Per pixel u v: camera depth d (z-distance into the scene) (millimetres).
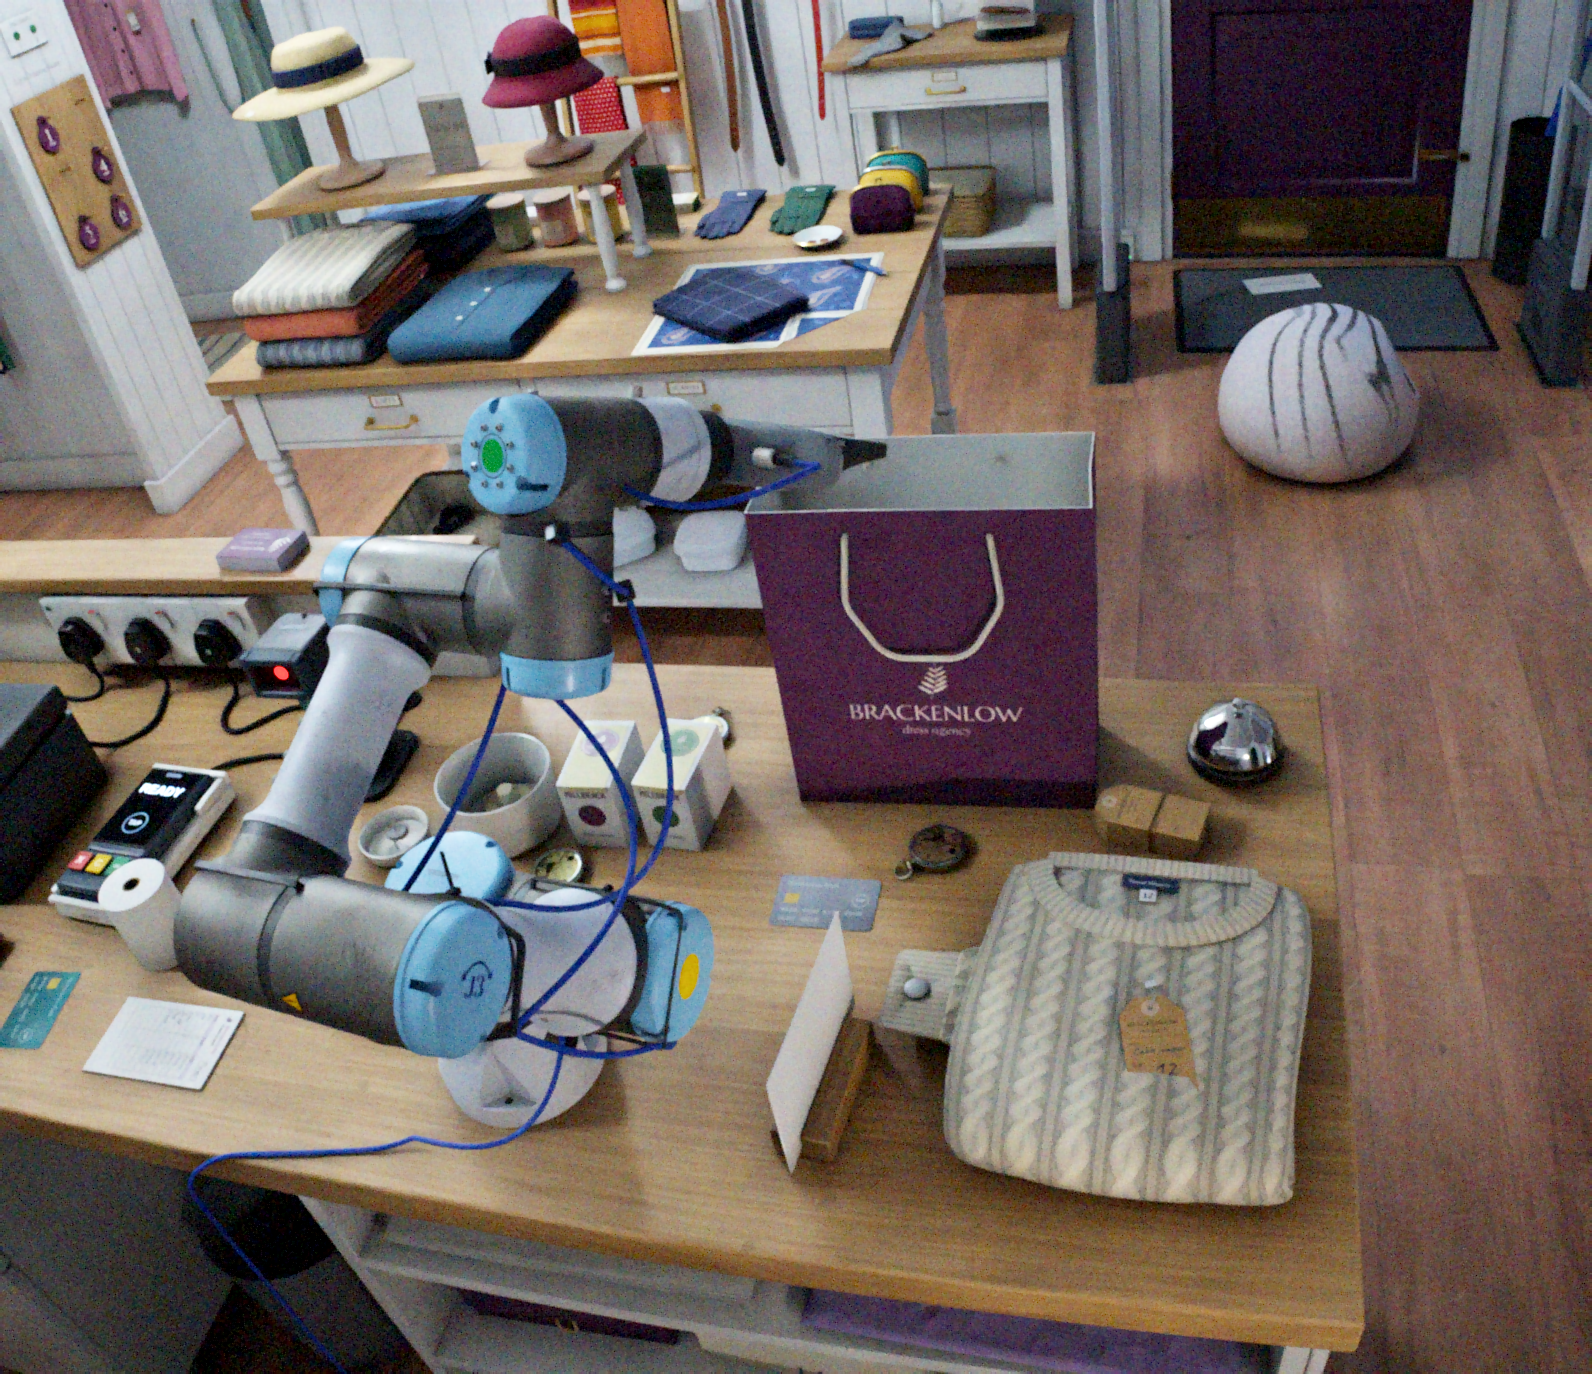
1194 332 3799
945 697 1094
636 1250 907
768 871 1142
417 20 4279
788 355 2266
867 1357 1009
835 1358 1133
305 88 2466
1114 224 3361
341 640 746
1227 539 2993
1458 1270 1650
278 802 702
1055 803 1145
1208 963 938
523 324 2442
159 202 4902
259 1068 1049
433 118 2528
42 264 3632
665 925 847
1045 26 3722
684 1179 922
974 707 1095
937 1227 866
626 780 1182
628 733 1193
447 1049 629
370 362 2515
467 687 1410
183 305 5170
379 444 2629
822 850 1151
